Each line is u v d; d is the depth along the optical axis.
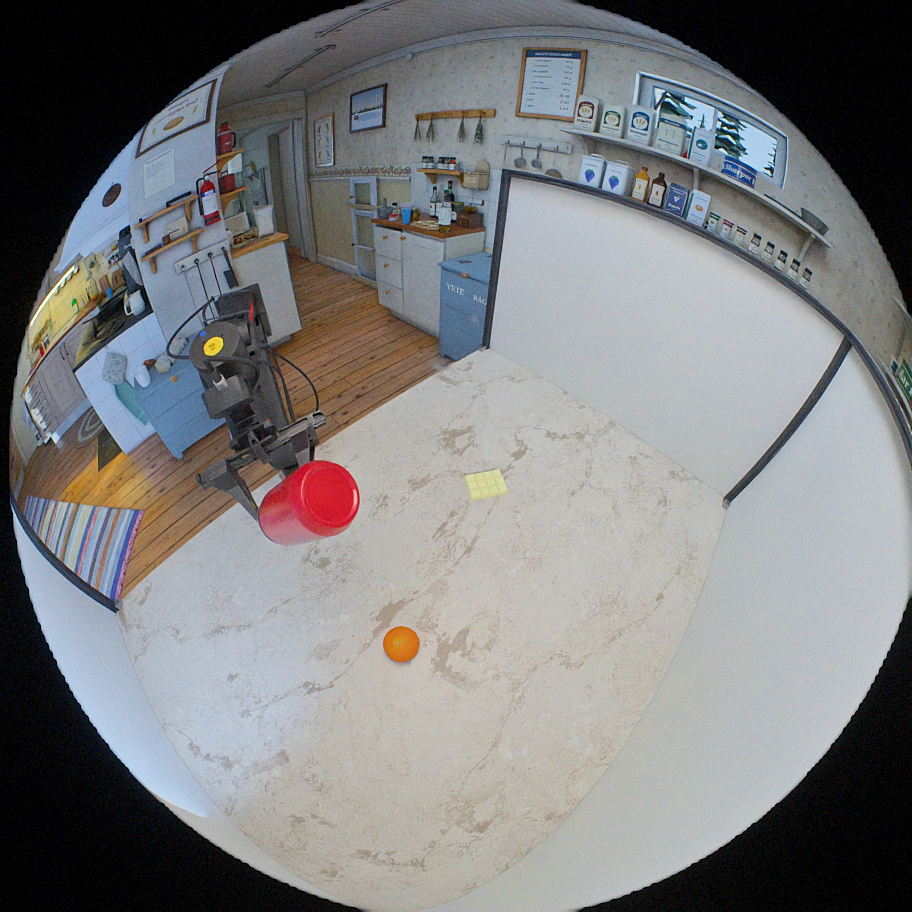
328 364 2.246
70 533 1.073
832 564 0.232
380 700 0.451
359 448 0.788
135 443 1.601
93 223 0.570
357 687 0.460
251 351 0.357
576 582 0.613
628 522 0.709
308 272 3.488
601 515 0.717
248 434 0.316
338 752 0.381
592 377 0.896
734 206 0.954
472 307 1.900
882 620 0.085
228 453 1.670
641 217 0.553
